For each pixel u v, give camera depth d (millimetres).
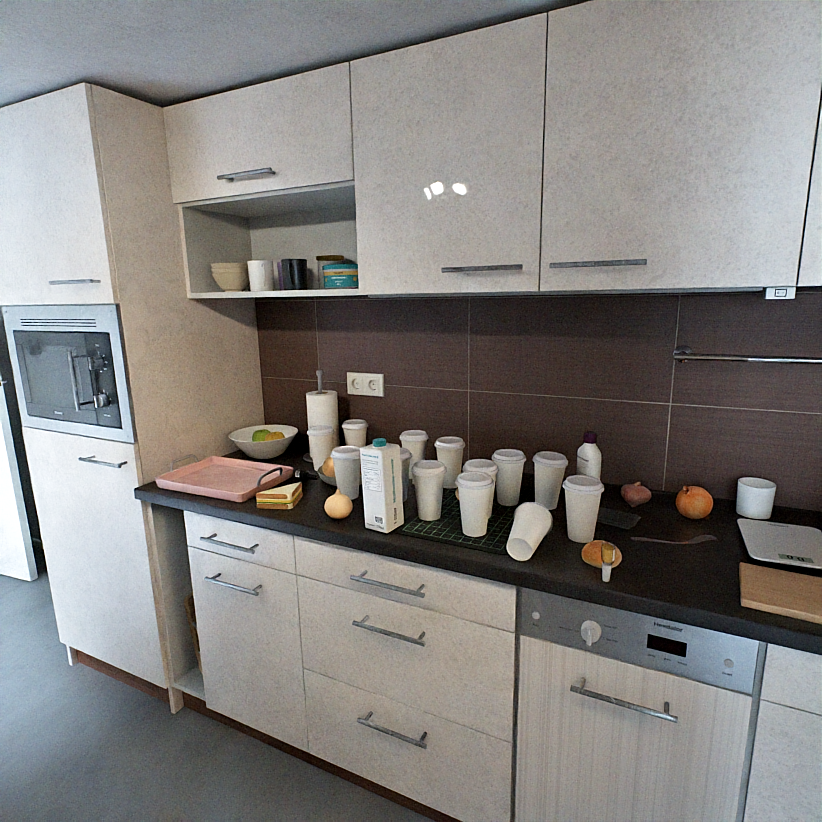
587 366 1598
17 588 2782
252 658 1635
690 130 1080
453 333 1769
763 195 1048
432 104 1302
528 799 1280
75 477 1870
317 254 1923
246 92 1534
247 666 1653
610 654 1115
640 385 1543
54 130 1563
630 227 1163
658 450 1556
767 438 1427
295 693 1579
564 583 1108
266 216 1991
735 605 1011
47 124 1571
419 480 1381
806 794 996
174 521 1831
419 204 1368
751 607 999
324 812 1545
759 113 1025
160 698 1986
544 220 1240
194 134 1649
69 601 2056
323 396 1886
